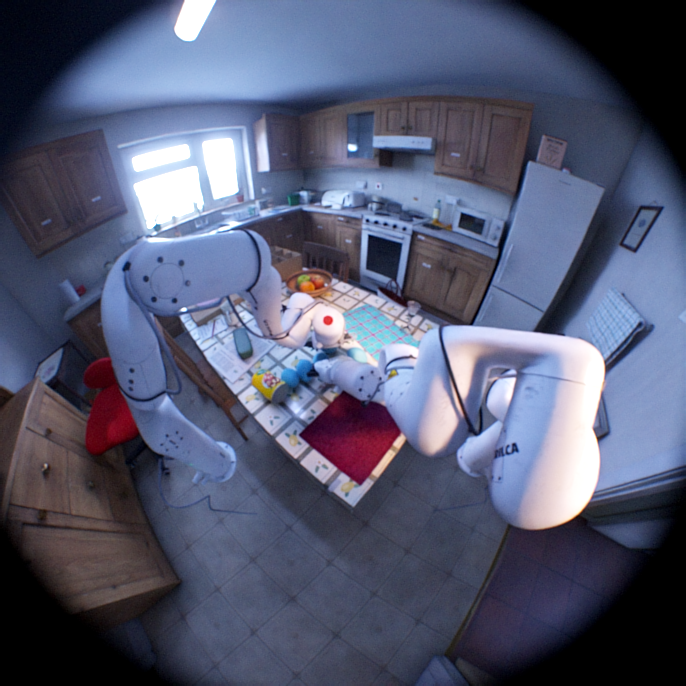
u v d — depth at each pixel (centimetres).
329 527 87.5
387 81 109.4
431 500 94.8
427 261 181.6
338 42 58.9
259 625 43.3
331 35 52.3
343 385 44.9
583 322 92.7
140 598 29.8
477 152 109.4
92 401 113.4
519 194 104.9
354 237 221.2
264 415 61.8
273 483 105.4
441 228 170.6
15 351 54.1
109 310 17.8
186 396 146.1
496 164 105.8
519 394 13.5
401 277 208.0
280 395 63.9
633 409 33.6
